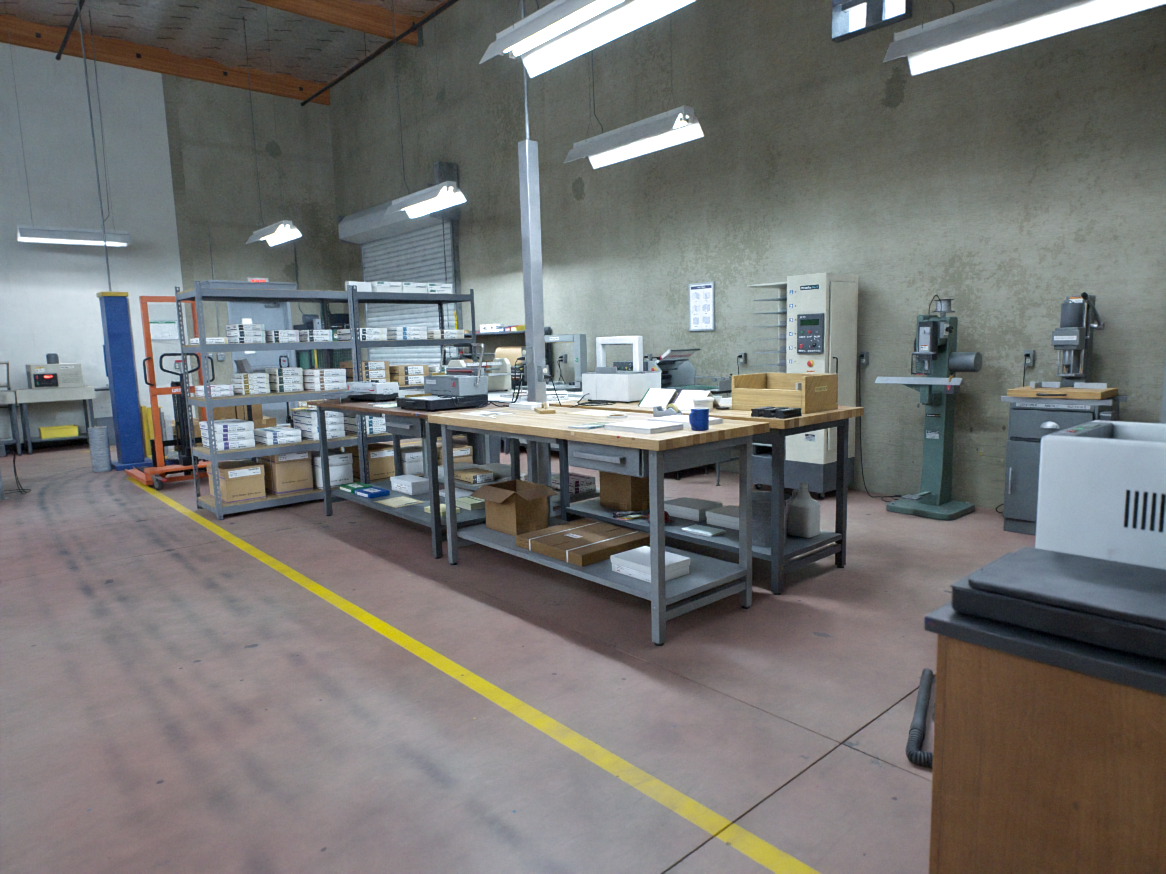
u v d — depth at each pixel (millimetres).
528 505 4254
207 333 11860
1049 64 4821
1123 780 1201
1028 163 4973
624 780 2193
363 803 2118
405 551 4710
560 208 8587
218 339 5906
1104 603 1241
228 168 11867
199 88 11500
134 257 11109
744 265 6767
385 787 2192
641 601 3689
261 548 4880
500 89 9185
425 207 8439
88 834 2016
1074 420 4408
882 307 5838
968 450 5468
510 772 2251
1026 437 4614
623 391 4683
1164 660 1175
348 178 12588
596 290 8283
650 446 2975
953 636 1373
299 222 12676
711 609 3553
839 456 4048
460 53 9739
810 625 3322
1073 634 1267
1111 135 4616
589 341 8464
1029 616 1316
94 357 10877
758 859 1846
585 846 1911
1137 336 4629
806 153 6182
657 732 2455
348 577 4210
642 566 3377
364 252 12325
